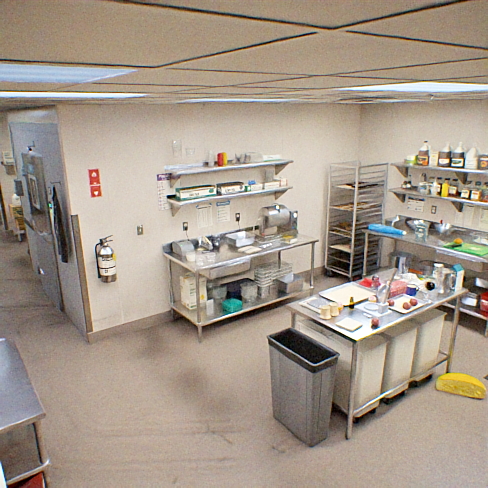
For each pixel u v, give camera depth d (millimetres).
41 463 2552
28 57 901
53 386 4132
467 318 5349
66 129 4222
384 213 6568
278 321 5357
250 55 929
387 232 5755
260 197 5832
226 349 4738
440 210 5831
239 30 648
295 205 6243
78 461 3226
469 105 5280
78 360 4568
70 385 4144
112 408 3808
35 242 6553
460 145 5305
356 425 3554
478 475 3046
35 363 4524
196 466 3164
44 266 6022
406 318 3405
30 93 2234
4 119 8843
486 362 4409
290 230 5691
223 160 5192
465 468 3107
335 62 1088
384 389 3739
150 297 5209
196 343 4872
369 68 1250
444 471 3084
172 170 4775
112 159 4552
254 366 4410
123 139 4570
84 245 4594
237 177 5536
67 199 4491
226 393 3989
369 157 6602
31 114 5143
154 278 5180
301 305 3644
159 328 5229
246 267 4972
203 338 4979
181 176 5069
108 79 1429
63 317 5555
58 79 1424
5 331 5212
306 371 3138
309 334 3761
